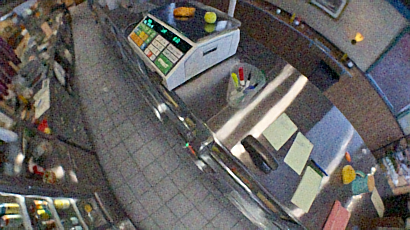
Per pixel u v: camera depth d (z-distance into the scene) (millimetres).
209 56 533
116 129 1848
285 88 601
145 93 1155
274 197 386
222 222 1417
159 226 1314
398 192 1154
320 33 1824
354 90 1811
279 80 622
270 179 402
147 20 544
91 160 1343
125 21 801
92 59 2532
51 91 1055
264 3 2275
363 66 1458
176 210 1443
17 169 315
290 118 523
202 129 536
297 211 349
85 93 2081
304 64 2468
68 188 705
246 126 487
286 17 2129
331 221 301
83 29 3283
